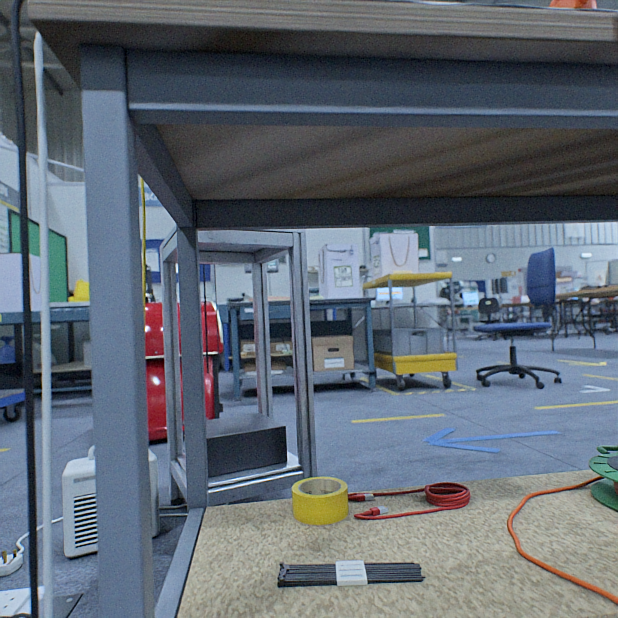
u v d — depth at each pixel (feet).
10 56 43.022
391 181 2.810
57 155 49.121
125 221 1.343
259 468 3.839
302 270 3.889
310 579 1.936
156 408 6.660
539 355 17.968
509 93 1.539
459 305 32.773
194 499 2.923
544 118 1.572
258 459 3.860
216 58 1.411
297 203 3.092
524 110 1.545
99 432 1.314
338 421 7.676
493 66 1.535
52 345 16.591
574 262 56.771
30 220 13.410
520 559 2.062
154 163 1.827
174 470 4.103
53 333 16.608
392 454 5.653
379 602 1.795
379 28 1.364
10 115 47.213
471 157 2.458
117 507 1.314
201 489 2.931
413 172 2.659
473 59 1.525
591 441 5.834
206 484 2.947
